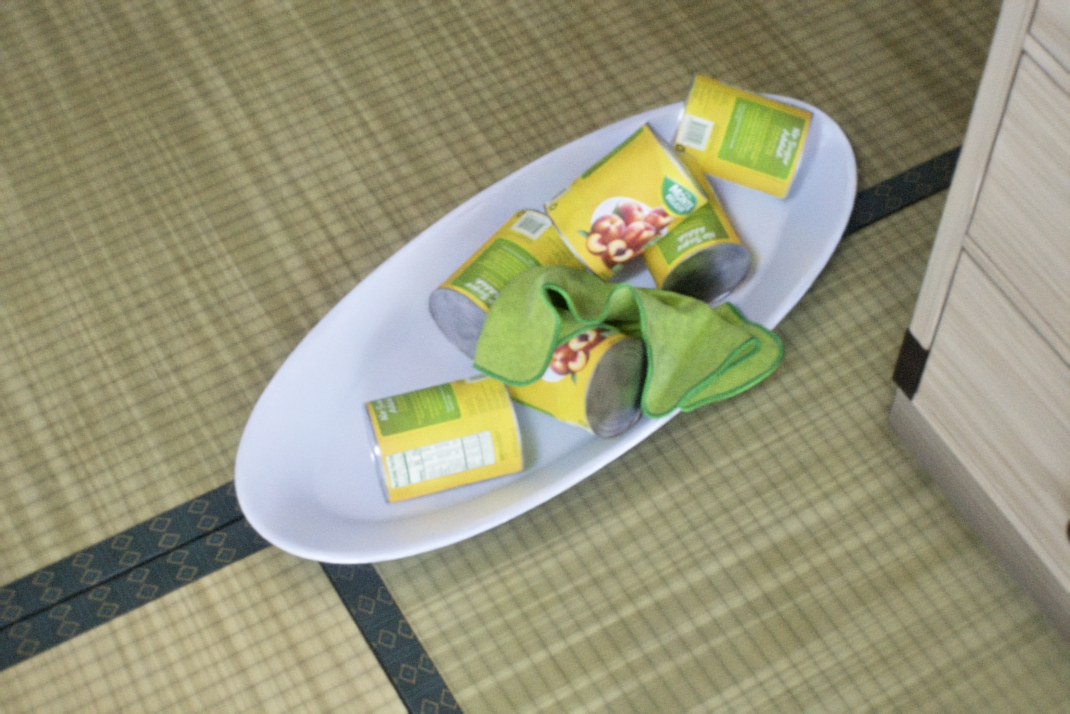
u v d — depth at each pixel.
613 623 1.345
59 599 1.348
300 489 1.380
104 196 1.574
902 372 1.377
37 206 1.567
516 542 1.383
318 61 1.670
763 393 1.465
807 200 1.545
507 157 1.605
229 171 1.592
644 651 1.332
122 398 1.453
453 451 1.340
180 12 1.706
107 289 1.516
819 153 1.562
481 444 1.343
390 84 1.654
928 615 1.351
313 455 1.404
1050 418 1.223
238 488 1.348
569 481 1.357
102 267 1.529
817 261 1.482
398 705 1.304
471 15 1.707
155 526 1.385
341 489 1.393
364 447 1.415
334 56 1.674
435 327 1.482
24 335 1.487
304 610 1.347
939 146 1.622
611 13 1.711
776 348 1.409
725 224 1.459
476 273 1.420
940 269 1.272
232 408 1.449
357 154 1.605
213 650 1.327
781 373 1.476
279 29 1.693
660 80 1.662
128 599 1.349
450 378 1.454
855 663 1.328
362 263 1.535
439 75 1.662
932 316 1.307
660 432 1.442
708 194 1.477
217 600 1.350
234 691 1.308
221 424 1.440
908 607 1.355
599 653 1.330
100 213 1.563
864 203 1.581
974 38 1.702
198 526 1.386
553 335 1.351
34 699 1.300
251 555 1.373
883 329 1.503
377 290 1.464
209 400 1.453
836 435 1.443
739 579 1.367
